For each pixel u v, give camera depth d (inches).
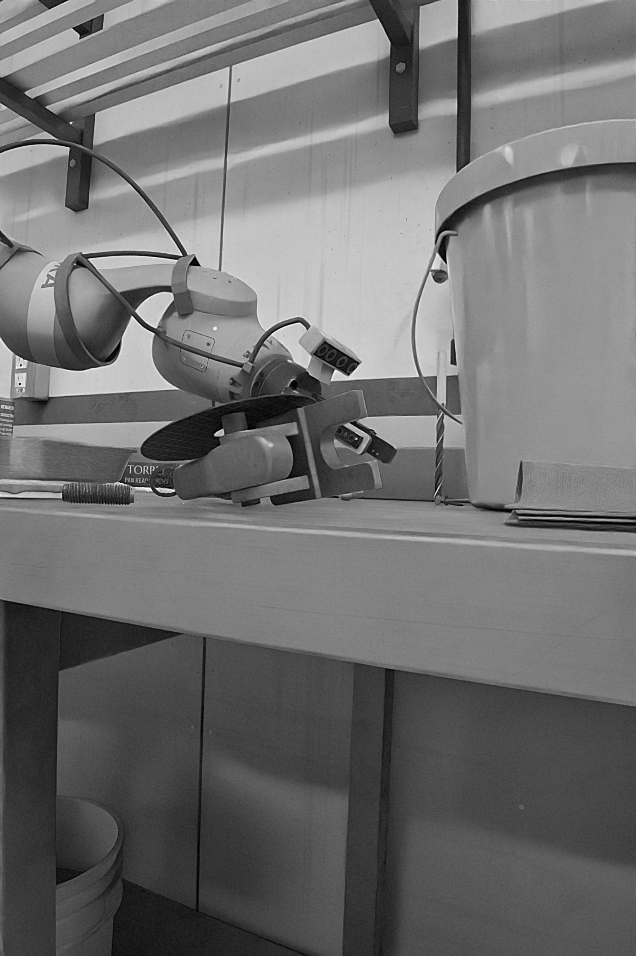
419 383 36.44
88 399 48.51
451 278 20.95
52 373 50.52
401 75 36.42
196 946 35.54
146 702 44.71
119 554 8.52
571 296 16.85
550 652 5.98
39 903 12.67
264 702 40.28
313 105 40.43
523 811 32.78
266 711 40.18
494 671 6.22
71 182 48.91
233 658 41.48
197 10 35.48
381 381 37.52
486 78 35.26
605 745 31.13
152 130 46.79
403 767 35.91
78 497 10.62
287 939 38.83
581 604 5.88
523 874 32.60
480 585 6.32
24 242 52.95
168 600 8.11
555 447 17.38
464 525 8.99
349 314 38.65
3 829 11.91
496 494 18.97
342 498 26.80
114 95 43.97
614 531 8.89
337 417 13.04
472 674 6.32
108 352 31.03
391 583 6.75
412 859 35.40
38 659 12.72
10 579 9.53
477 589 6.33
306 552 7.23
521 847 32.72
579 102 32.88
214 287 28.36
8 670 12.05
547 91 33.67
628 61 31.78
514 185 17.56
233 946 35.71
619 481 12.42
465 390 20.38
